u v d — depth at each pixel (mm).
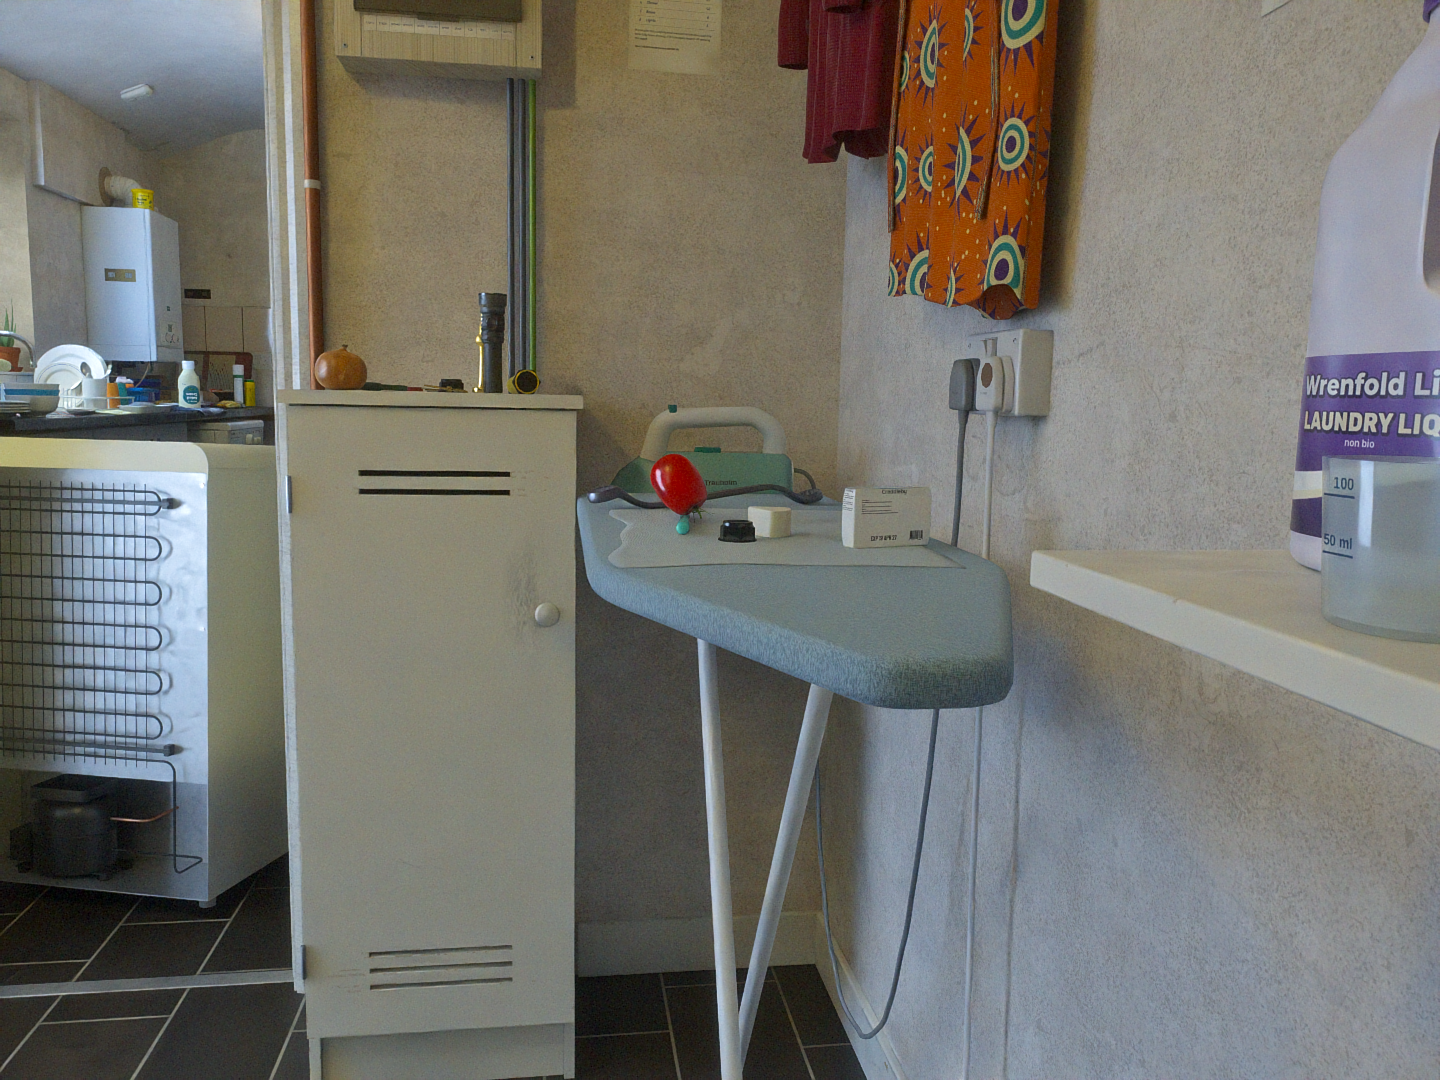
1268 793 746
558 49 1743
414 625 1513
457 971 1588
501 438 1497
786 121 1810
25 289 4600
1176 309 858
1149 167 897
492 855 1573
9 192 4543
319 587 1488
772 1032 1788
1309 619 372
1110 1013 959
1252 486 764
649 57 1764
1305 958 709
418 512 1494
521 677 1545
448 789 1550
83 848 2159
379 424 1471
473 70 1679
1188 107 842
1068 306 1039
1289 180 726
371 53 1624
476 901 1578
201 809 2267
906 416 1521
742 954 1981
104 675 2067
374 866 1550
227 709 2120
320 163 1713
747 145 1806
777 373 1863
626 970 1952
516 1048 1648
